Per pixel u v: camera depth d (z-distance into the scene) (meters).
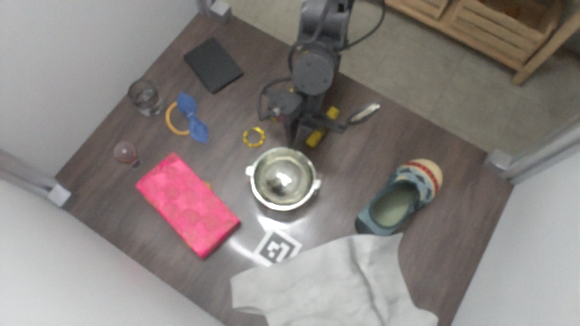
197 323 0.583
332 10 0.590
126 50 0.822
